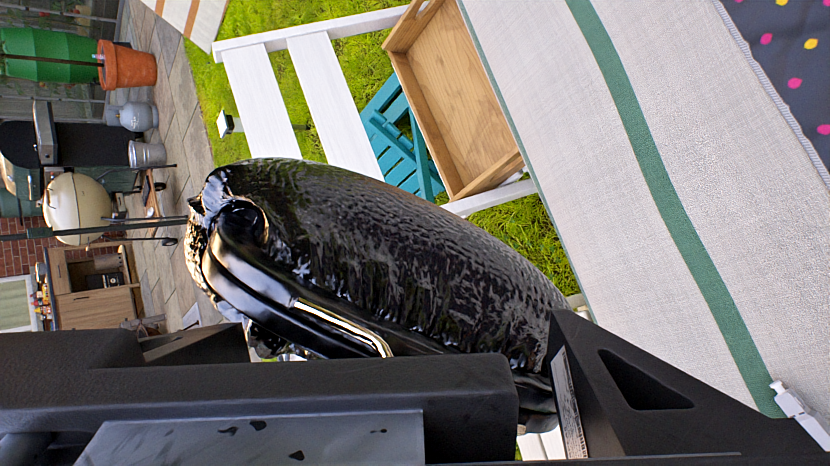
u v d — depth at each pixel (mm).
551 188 362
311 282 115
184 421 59
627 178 320
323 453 54
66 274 5566
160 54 4142
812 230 249
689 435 81
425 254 140
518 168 757
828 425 251
